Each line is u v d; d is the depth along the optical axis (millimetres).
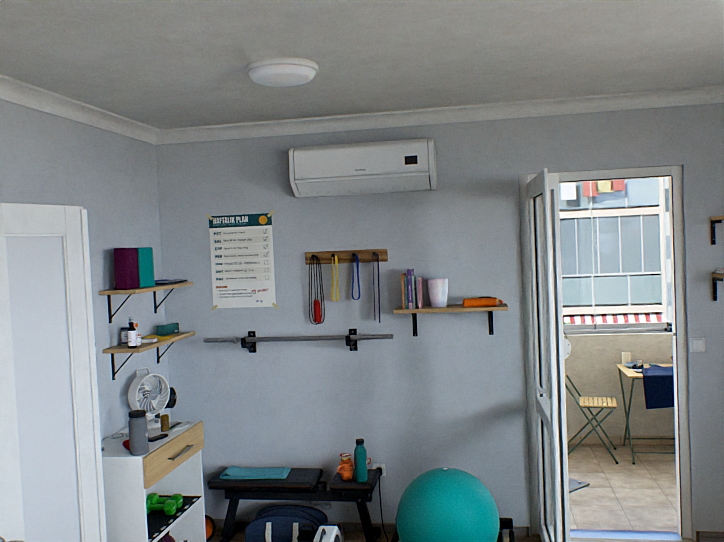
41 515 3017
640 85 3717
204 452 4511
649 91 3872
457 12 2405
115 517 3396
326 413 4358
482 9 2385
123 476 3379
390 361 4272
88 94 3364
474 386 4190
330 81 3319
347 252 4269
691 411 3983
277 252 4364
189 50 2712
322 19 2415
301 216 4327
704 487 3990
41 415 3030
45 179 3330
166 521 3683
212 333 4464
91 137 3739
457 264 4174
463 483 3475
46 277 3073
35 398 3004
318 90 3497
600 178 4039
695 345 3953
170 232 4482
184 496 4051
